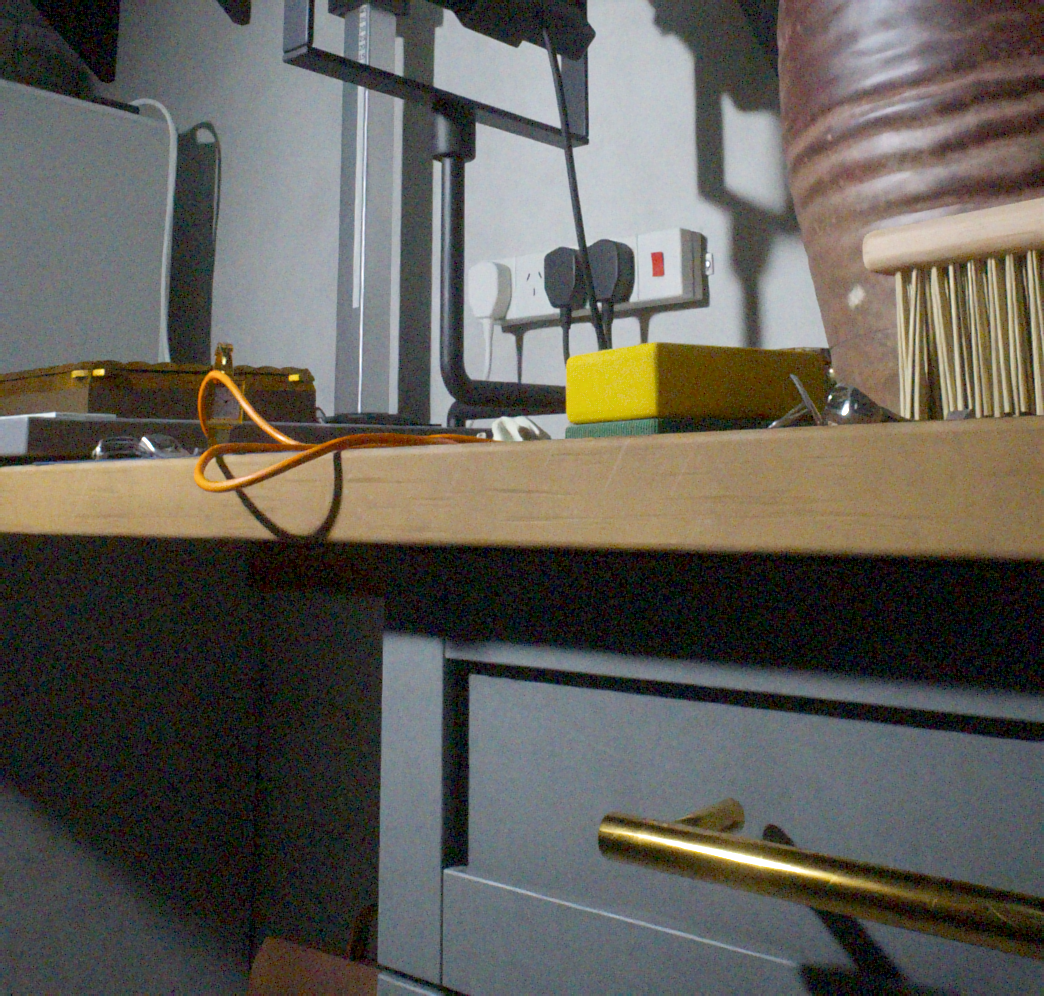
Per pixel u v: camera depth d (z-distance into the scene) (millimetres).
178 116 1702
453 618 453
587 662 410
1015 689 318
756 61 1079
